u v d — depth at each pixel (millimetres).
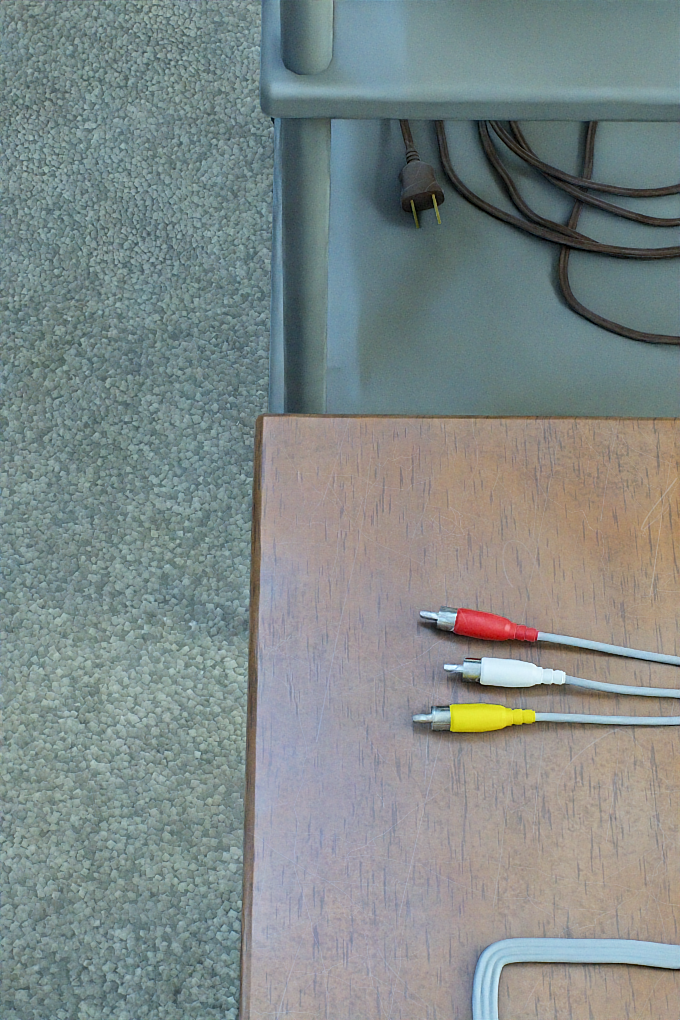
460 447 857
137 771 1272
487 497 844
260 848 761
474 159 1250
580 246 1206
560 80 902
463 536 834
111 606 1335
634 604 819
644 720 788
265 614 814
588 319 1185
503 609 817
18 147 1539
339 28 916
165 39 1601
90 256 1488
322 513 839
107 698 1300
